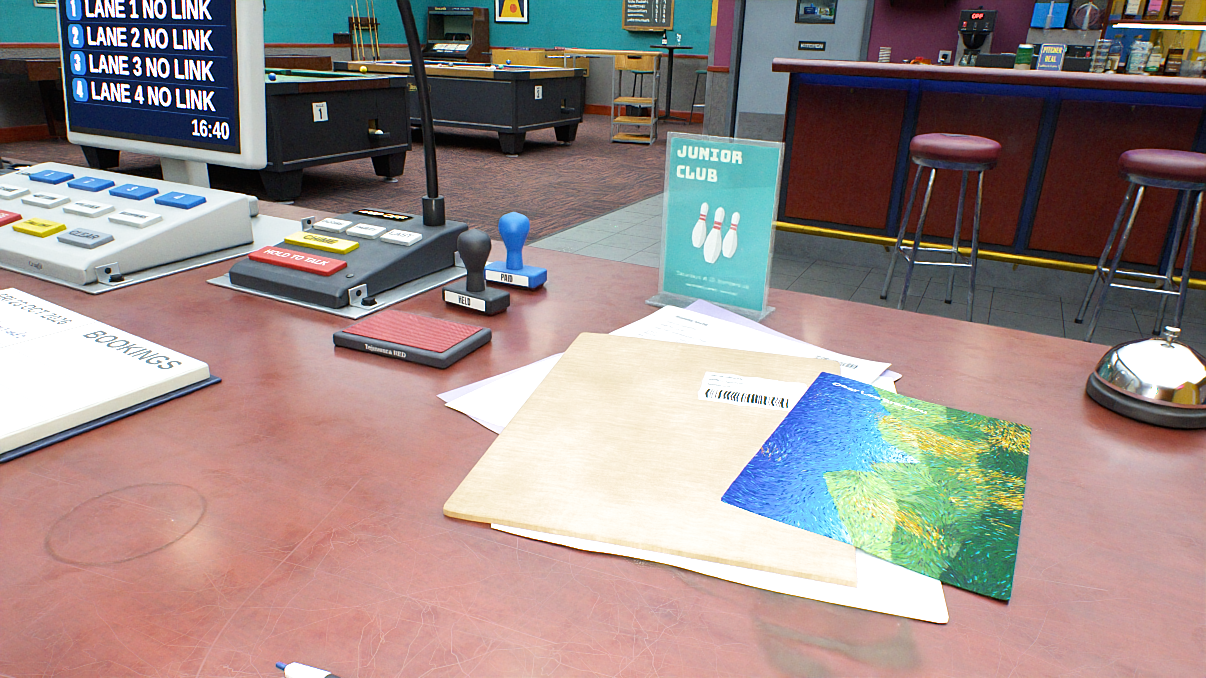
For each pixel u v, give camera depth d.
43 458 0.454
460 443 0.487
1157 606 0.362
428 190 0.825
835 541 0.395
